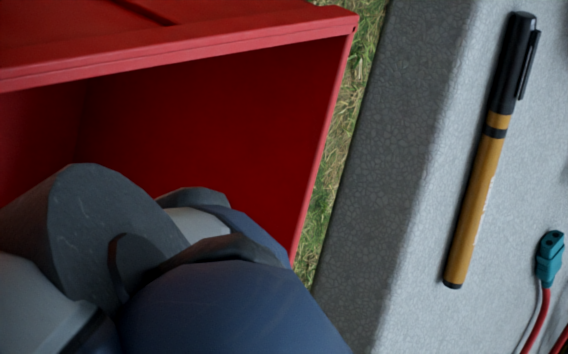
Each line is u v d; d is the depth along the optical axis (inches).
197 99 14.31
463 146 24.57
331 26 12.86
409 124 23.98
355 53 81.01
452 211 25.35
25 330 2.89
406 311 25.47
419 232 24.51
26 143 14.65
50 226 3.18
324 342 3.15
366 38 81.69
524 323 31.46
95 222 3.37
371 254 24.86
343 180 24.95
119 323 3.16
